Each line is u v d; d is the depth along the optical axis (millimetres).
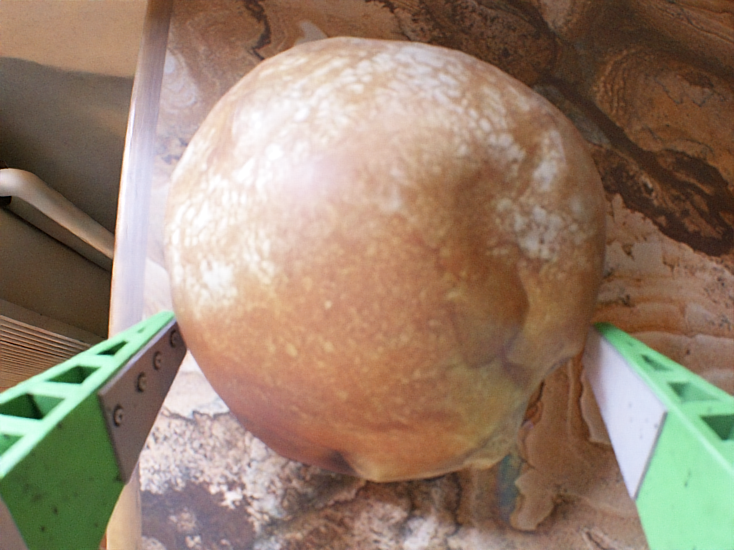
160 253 152
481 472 132
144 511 132
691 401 88
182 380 142
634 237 148
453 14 172
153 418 105
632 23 170
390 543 128
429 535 129
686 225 149
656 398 84
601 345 110
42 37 290
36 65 313
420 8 173
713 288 143
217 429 138
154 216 155
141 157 162
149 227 154
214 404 140
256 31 173
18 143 400
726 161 154
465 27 170
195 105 165
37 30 283
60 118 375
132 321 148
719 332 139
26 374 735
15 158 422
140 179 160
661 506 79
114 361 94
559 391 137
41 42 294
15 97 342
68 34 291
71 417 77
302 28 172
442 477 133
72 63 318
